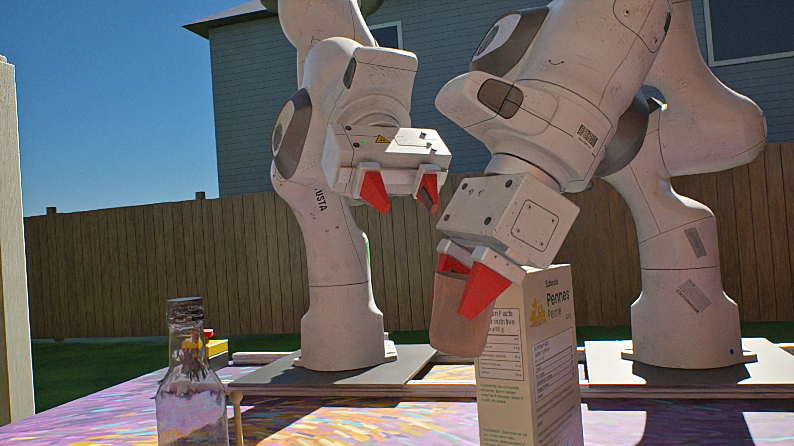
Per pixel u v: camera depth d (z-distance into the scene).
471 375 0.991
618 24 0.422
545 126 0.410
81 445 0.765
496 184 0.425
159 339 7.595
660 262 0.862
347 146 0.539
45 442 0.787
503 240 0.386
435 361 1.107
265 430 0.776
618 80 0.427
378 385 0.874
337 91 0.606
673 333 0.847
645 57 0.433
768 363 0.828
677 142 0.842
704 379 0.773
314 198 0.957
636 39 0.425
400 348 1.132
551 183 0.428
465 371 1.022
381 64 0.573
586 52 0.423
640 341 0.893
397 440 0.704
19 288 1.902
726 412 0.716
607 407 0.770
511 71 0.482
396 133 0.583
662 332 0.858
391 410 0.826
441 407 0.823
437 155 0.571
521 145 0.427
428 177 0.555
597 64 0.422
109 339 7.901
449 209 0.486
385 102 0.601
